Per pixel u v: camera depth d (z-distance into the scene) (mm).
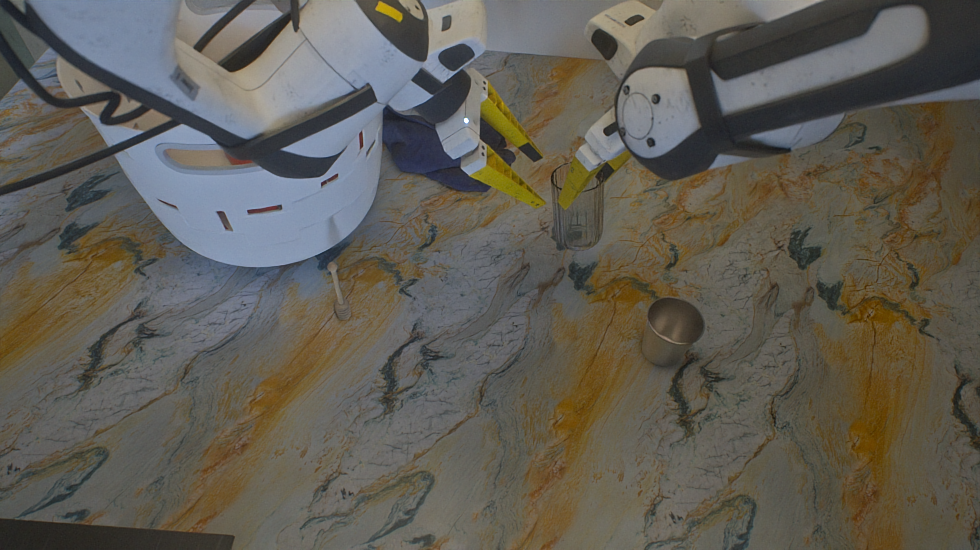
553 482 735
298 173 510
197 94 405
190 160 988
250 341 831
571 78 1258
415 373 815
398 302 885
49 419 747
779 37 348
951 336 906
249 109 456
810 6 335
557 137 1138
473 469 740
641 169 1096
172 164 688
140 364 800
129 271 891
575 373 830
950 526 731
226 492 706
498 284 916
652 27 537
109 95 407
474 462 745
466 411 786
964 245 1026
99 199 975
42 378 780
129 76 360
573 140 1135
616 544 696
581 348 855
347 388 796
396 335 850
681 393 821
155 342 821
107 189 989
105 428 744
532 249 963
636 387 822
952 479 768
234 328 842
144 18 321
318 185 775
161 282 882
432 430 767
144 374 791
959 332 912
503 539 692
